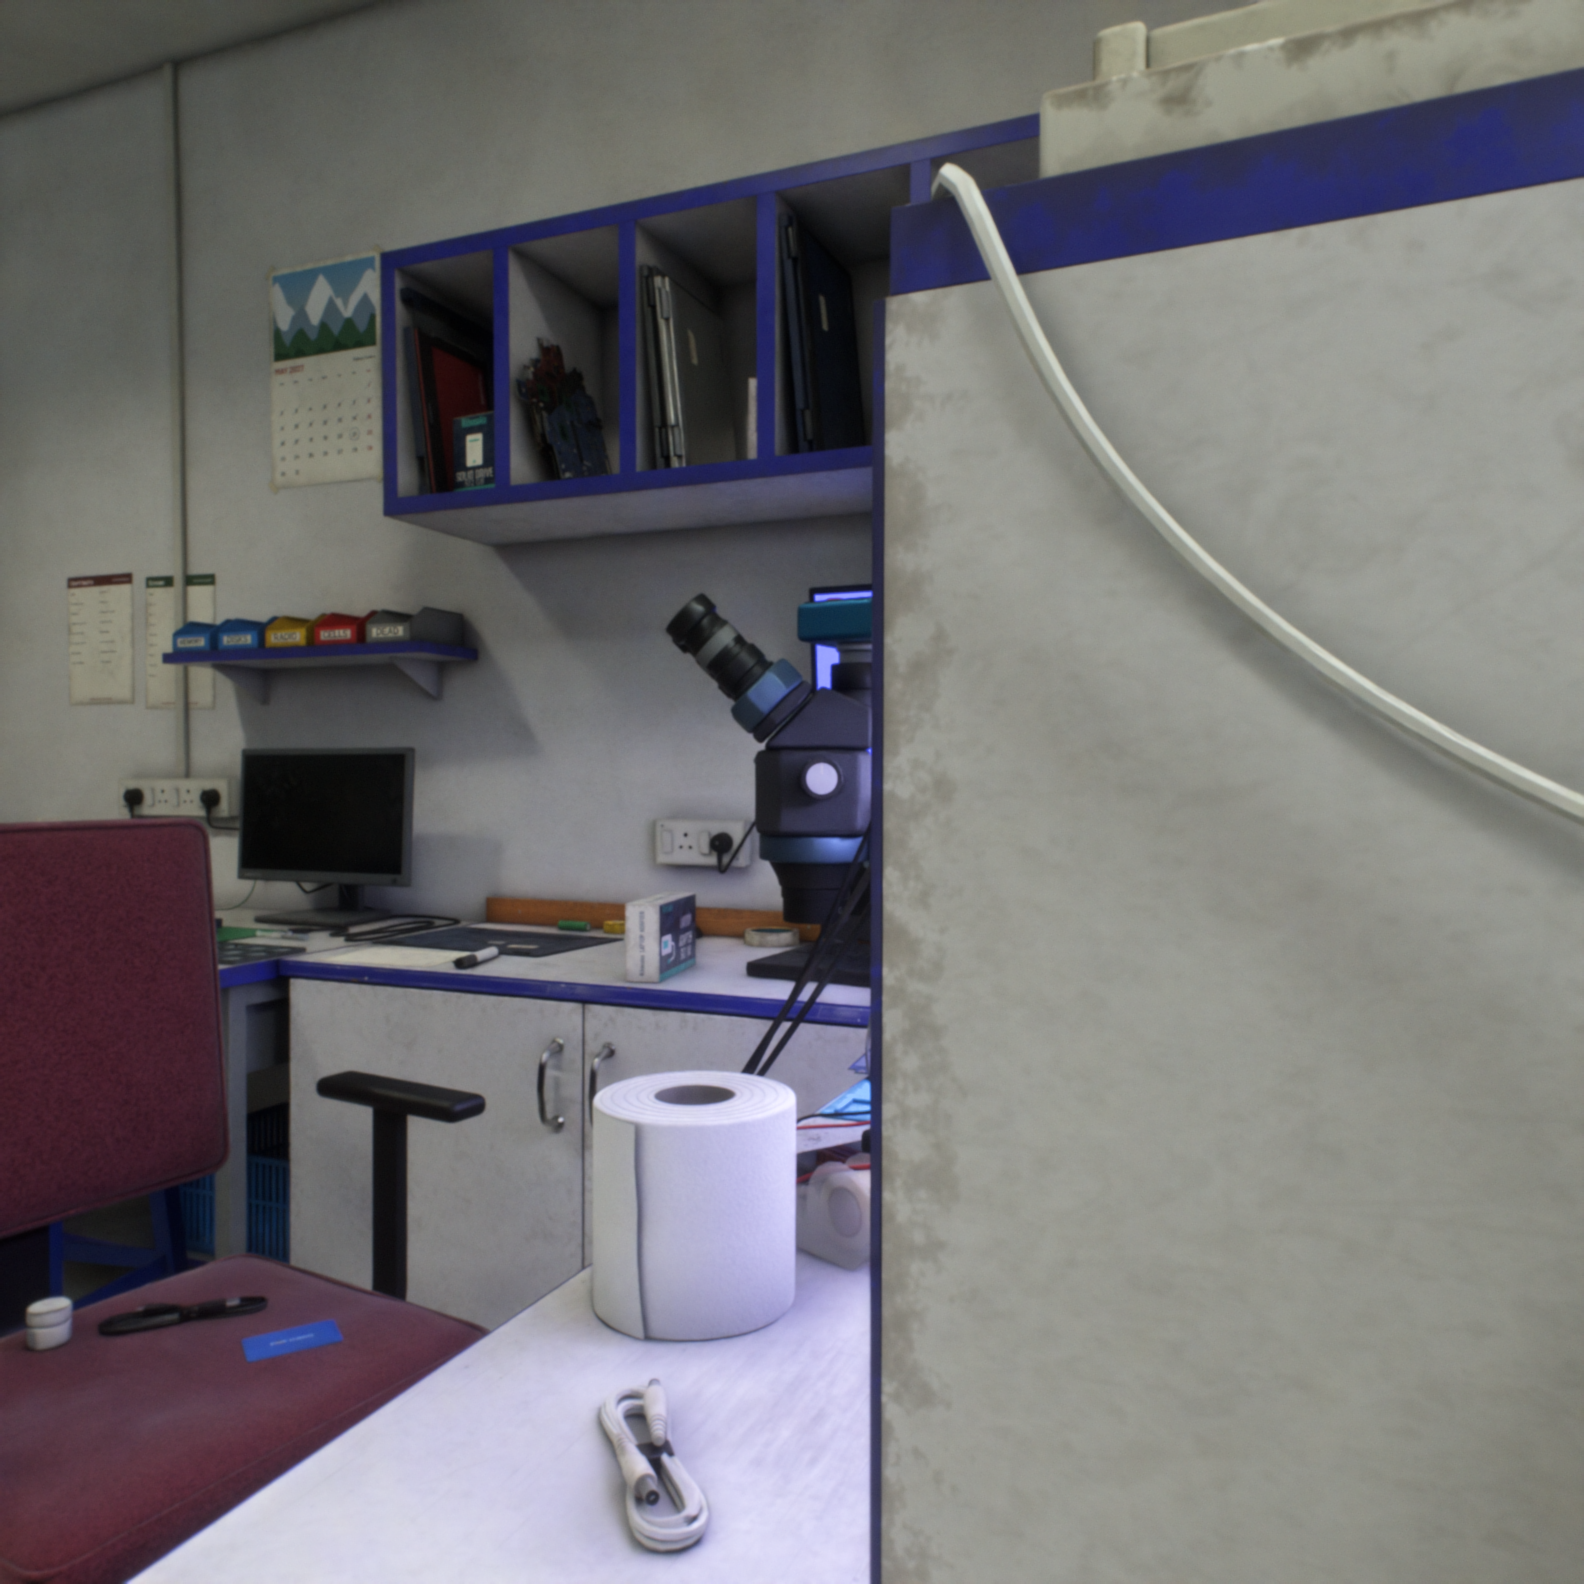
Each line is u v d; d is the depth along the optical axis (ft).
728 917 7.169
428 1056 5.928
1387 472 0.971
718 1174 2.049
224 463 8.758
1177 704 1.036
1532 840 0.937
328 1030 6.174
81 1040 4.279
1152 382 1.040
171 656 8.225
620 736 7.512
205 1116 4.650
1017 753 1.091
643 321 6.369
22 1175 4.078
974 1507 1.121
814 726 2.991
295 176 8.439
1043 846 1.083
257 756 8.096
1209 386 1.022
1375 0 1.785
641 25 7.354
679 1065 5.381
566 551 7.640
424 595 8.084
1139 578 1.047
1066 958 1.077
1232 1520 1.033
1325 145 0.985
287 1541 1.528
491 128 7.795
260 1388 3.633
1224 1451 1.034
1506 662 0.941
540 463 6.880
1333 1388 1.000
